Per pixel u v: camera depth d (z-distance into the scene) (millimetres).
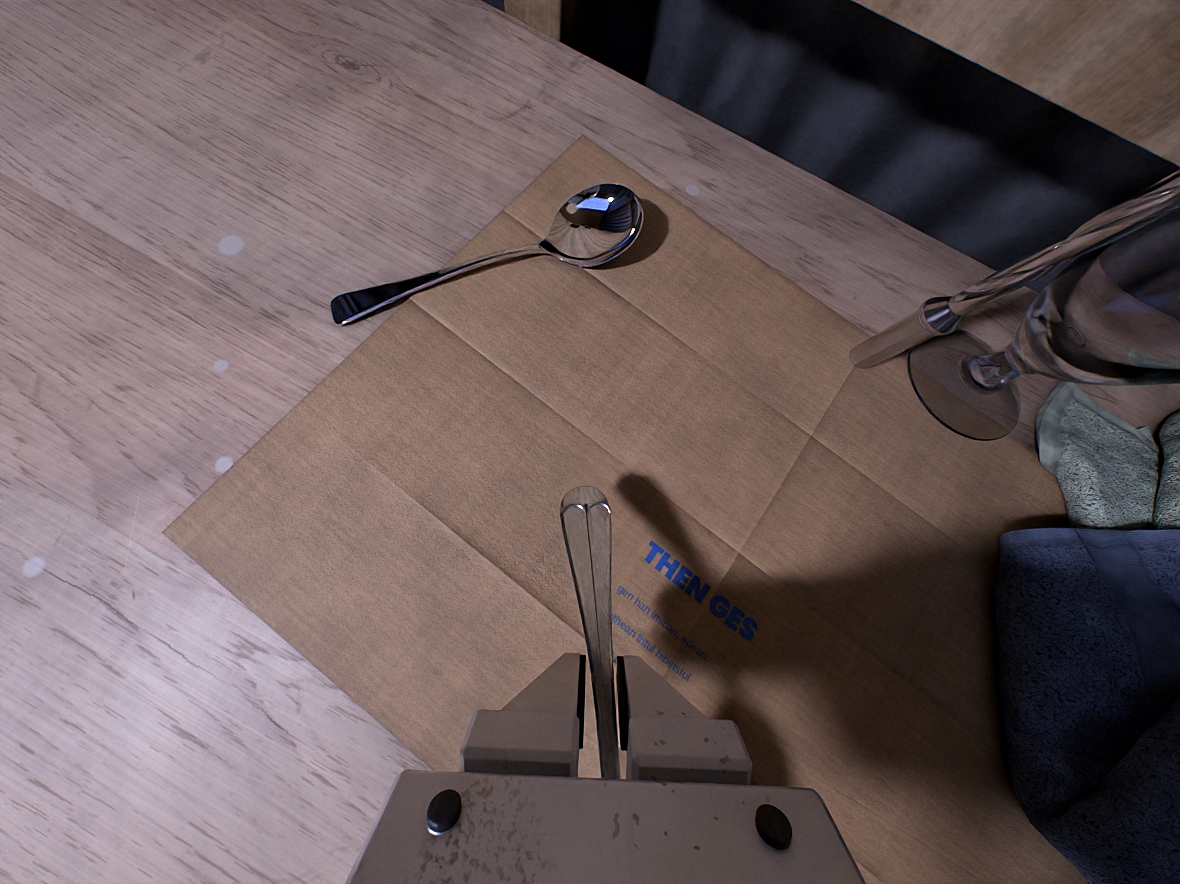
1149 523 188
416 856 64
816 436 201
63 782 144
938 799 167
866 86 269
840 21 251
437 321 196
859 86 273
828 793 163
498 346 196
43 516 164
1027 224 288
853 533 190
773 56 277
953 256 242
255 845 145
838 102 289
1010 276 142
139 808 144
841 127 295
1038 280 324
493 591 169
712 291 215
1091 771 156
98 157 204
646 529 182
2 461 167
